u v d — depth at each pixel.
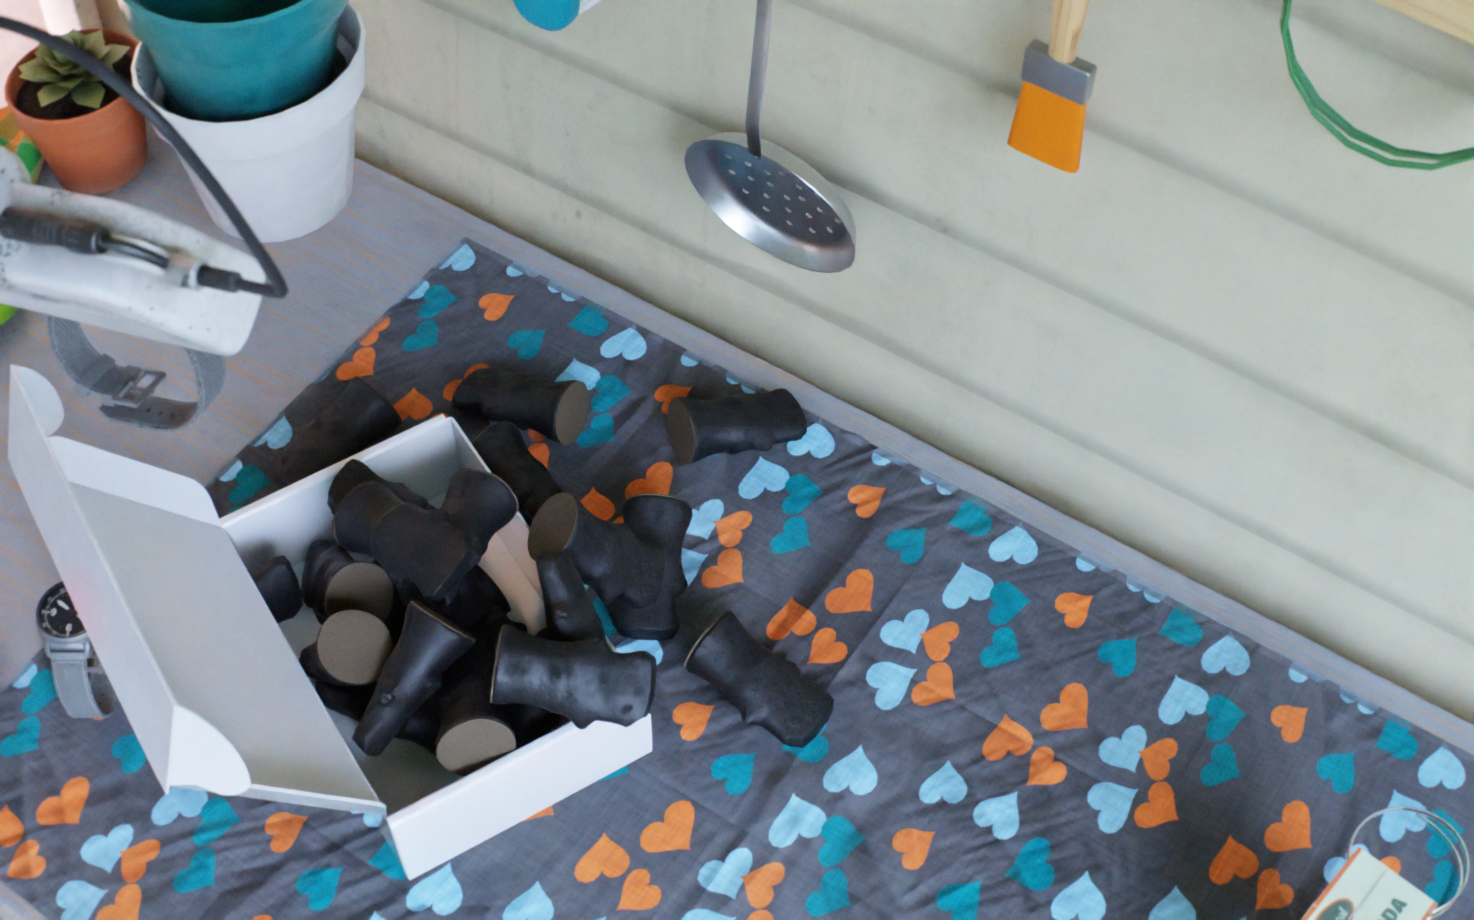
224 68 0.978
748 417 1.089
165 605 0.875
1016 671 1.013
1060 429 1.064
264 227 1.093
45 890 0.916
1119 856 0.943
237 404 1.125
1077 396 1.041
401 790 0.959
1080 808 0.961
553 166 1.176
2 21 0.504
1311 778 0.972
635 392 1.134
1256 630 1.033
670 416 1.097
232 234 1.108
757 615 1.034
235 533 0.997
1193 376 0.984
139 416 0.747
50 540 0.825
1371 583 0.996
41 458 0.809
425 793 0.958
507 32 1.104
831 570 1.054
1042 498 1.127
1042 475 1.115
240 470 1.092
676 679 1.007
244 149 1.017
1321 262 0.876
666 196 1.134
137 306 0.587
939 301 1.058
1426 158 0.747
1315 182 0.835
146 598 0.866
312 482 1.007
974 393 1.086
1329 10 0.763
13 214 0.576
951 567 1.056
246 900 0.918
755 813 0.957
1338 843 0.947
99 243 0.567
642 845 0.945
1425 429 0.898
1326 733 0.989
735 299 1.176
